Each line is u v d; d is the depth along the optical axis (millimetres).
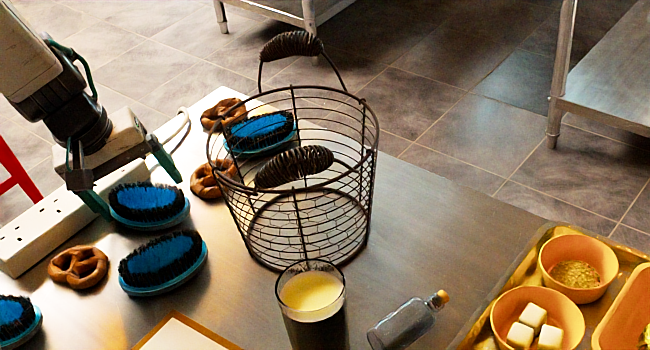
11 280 916
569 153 2223
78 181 807
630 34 2332
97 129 846
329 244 908
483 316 771
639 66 2190
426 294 831
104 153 877
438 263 865
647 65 2189
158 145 911
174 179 961
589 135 2280
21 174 2146
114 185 995
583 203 2052
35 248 924
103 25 3204
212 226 955
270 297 851
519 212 916
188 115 1139
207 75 2791
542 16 2874
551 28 2797
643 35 2319
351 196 965
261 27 3041
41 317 839
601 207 2033
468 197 947
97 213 988
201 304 854
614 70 2187
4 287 908
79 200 970
